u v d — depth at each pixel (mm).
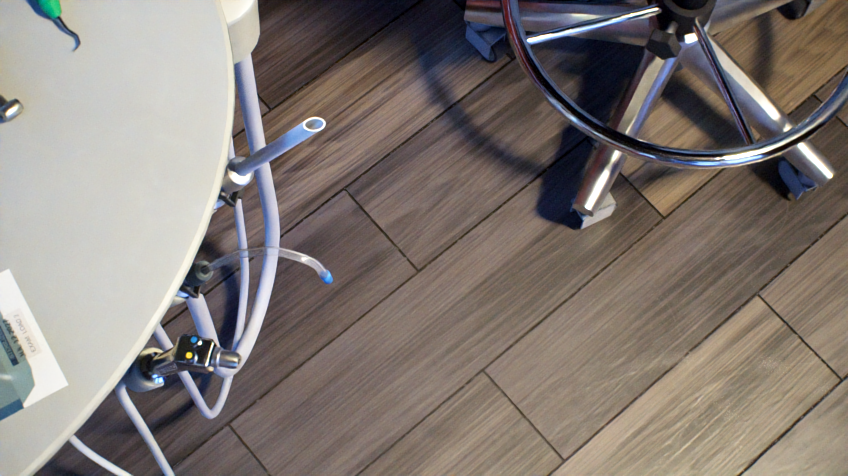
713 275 1838
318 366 1775
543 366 1784
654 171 1891
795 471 1744
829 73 1956
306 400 1758
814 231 1866
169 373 1029
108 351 904
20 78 975
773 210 1875
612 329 1806
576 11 1834
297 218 1849
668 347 1799
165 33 991
